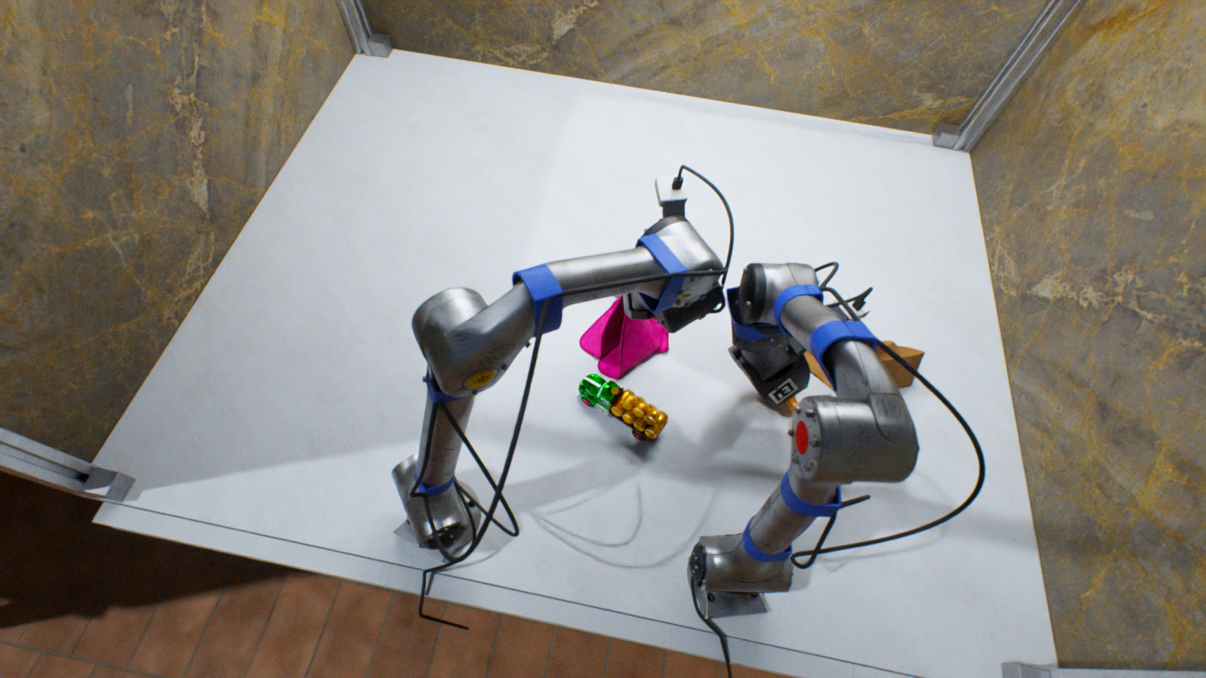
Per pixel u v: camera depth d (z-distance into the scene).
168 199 0.909
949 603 0.810
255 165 1.087
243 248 1.062
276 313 0.997
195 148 0.942
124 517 0.828
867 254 1.110
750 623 0.788
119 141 0.811
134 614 1.410
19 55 0.670
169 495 0.842
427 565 0.809
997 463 0.914
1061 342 0.882
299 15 1.130
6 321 0.709
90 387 0.837
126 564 1.464
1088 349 0.828
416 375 0.950
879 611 0.802
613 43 1.239
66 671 1.348
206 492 0.846
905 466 0.415
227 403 0.914
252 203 1.098
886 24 1.099
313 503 0.844
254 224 1.090
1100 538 0.749
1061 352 0.879
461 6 1.233
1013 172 1.086
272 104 1.101
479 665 1.385
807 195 1.179
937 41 1.108
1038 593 0.821
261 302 1.007
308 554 0.813
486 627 1.425
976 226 1.155
